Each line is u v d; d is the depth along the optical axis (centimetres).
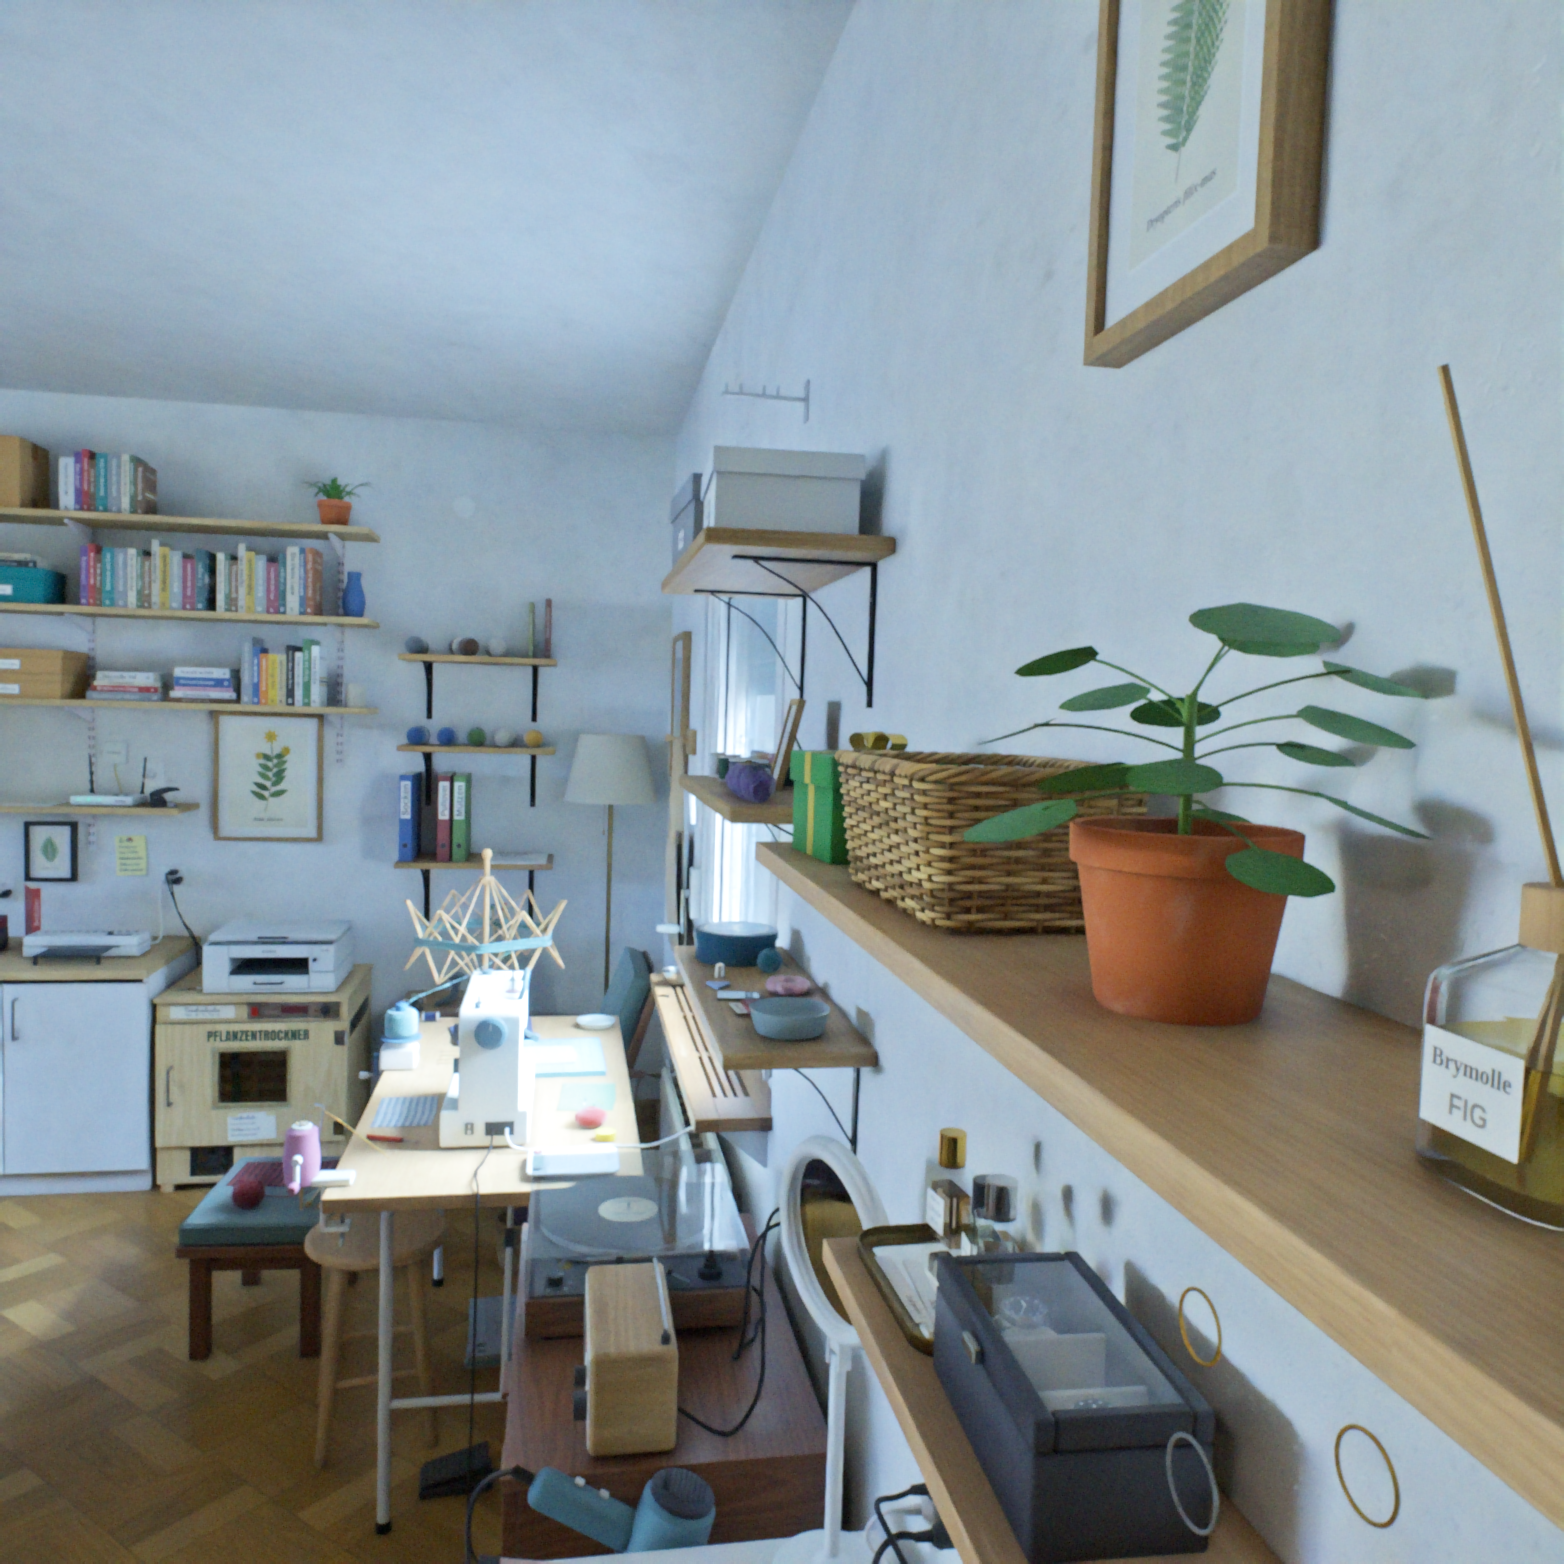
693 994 184.0
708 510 162.1
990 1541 67.4
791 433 223.5
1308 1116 43.5
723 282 297.7
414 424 452.3
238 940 409.0
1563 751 49.1
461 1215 390.9
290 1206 310.1
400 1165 240.2
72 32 193.2
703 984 187.5
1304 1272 32.7
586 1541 149.8
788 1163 130.4
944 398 131.8
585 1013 477.9
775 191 244.4
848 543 148.7
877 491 159.9
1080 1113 46.9
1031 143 108.0
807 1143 126.9
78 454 410.4
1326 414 64.9
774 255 246.7
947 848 75.5
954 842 75.5
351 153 233.2
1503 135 52.9
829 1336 125.2
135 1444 267.1
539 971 473.6
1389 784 59.4
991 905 76.4
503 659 437.2
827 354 193.1
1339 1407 62.2
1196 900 54.6
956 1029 123.6
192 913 449.4
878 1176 152.5
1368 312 61.7
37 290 319.6
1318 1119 43.2
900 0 153.3
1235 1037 54.1
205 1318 301.1
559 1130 262.6
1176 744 80.2
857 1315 92.9
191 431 438.8
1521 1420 25.2
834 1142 123.9
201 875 449.1
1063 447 99.6
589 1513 136.6
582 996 477.2
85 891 442.3
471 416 446.5
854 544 148.8
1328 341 64.9
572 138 224.2
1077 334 97.3
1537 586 50.6
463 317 331.2
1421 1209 35.4
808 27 185.4
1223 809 74.3
